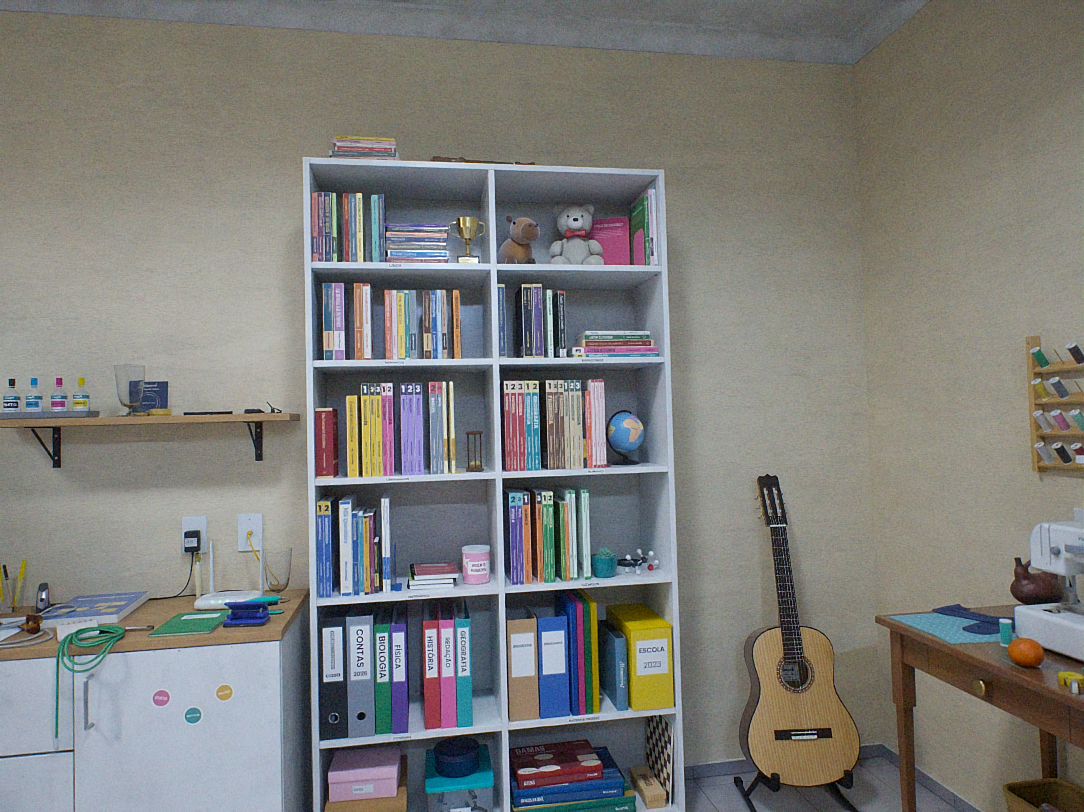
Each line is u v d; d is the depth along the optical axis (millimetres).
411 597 2112
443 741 2274
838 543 2704
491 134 2535
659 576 2251
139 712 1811
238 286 2372
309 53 2439
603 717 2196
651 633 2231
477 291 2487
